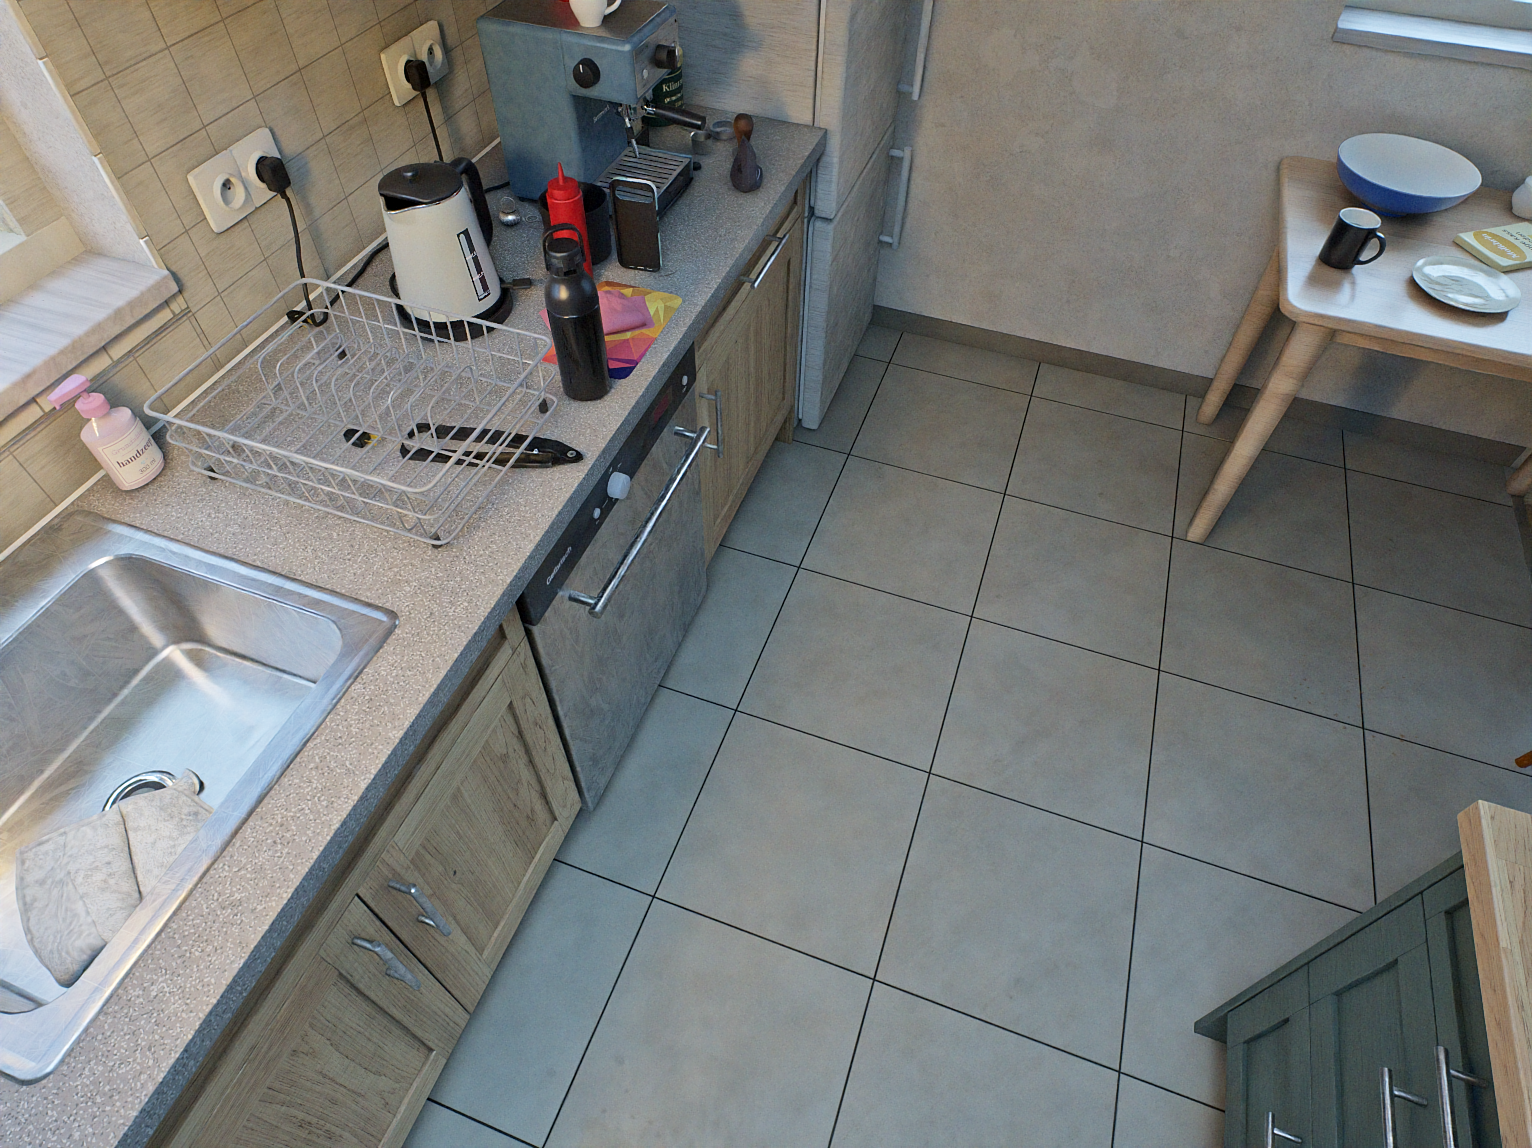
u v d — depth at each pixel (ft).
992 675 6.934
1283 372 6.412
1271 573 7.631
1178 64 7.065
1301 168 7.046
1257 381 8.763
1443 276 6.073
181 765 3.742
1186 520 8.006
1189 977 5.555
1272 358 8.543
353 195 4.984
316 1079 3.612
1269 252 7.856
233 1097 3.083
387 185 4.251
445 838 4.099
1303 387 8.648
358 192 5.013
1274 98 7.013
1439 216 6.614
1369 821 6.232
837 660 6.999
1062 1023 5.377
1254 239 7.820
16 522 3.725
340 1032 3.689
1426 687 6.930
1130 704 6.790
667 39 4.964
